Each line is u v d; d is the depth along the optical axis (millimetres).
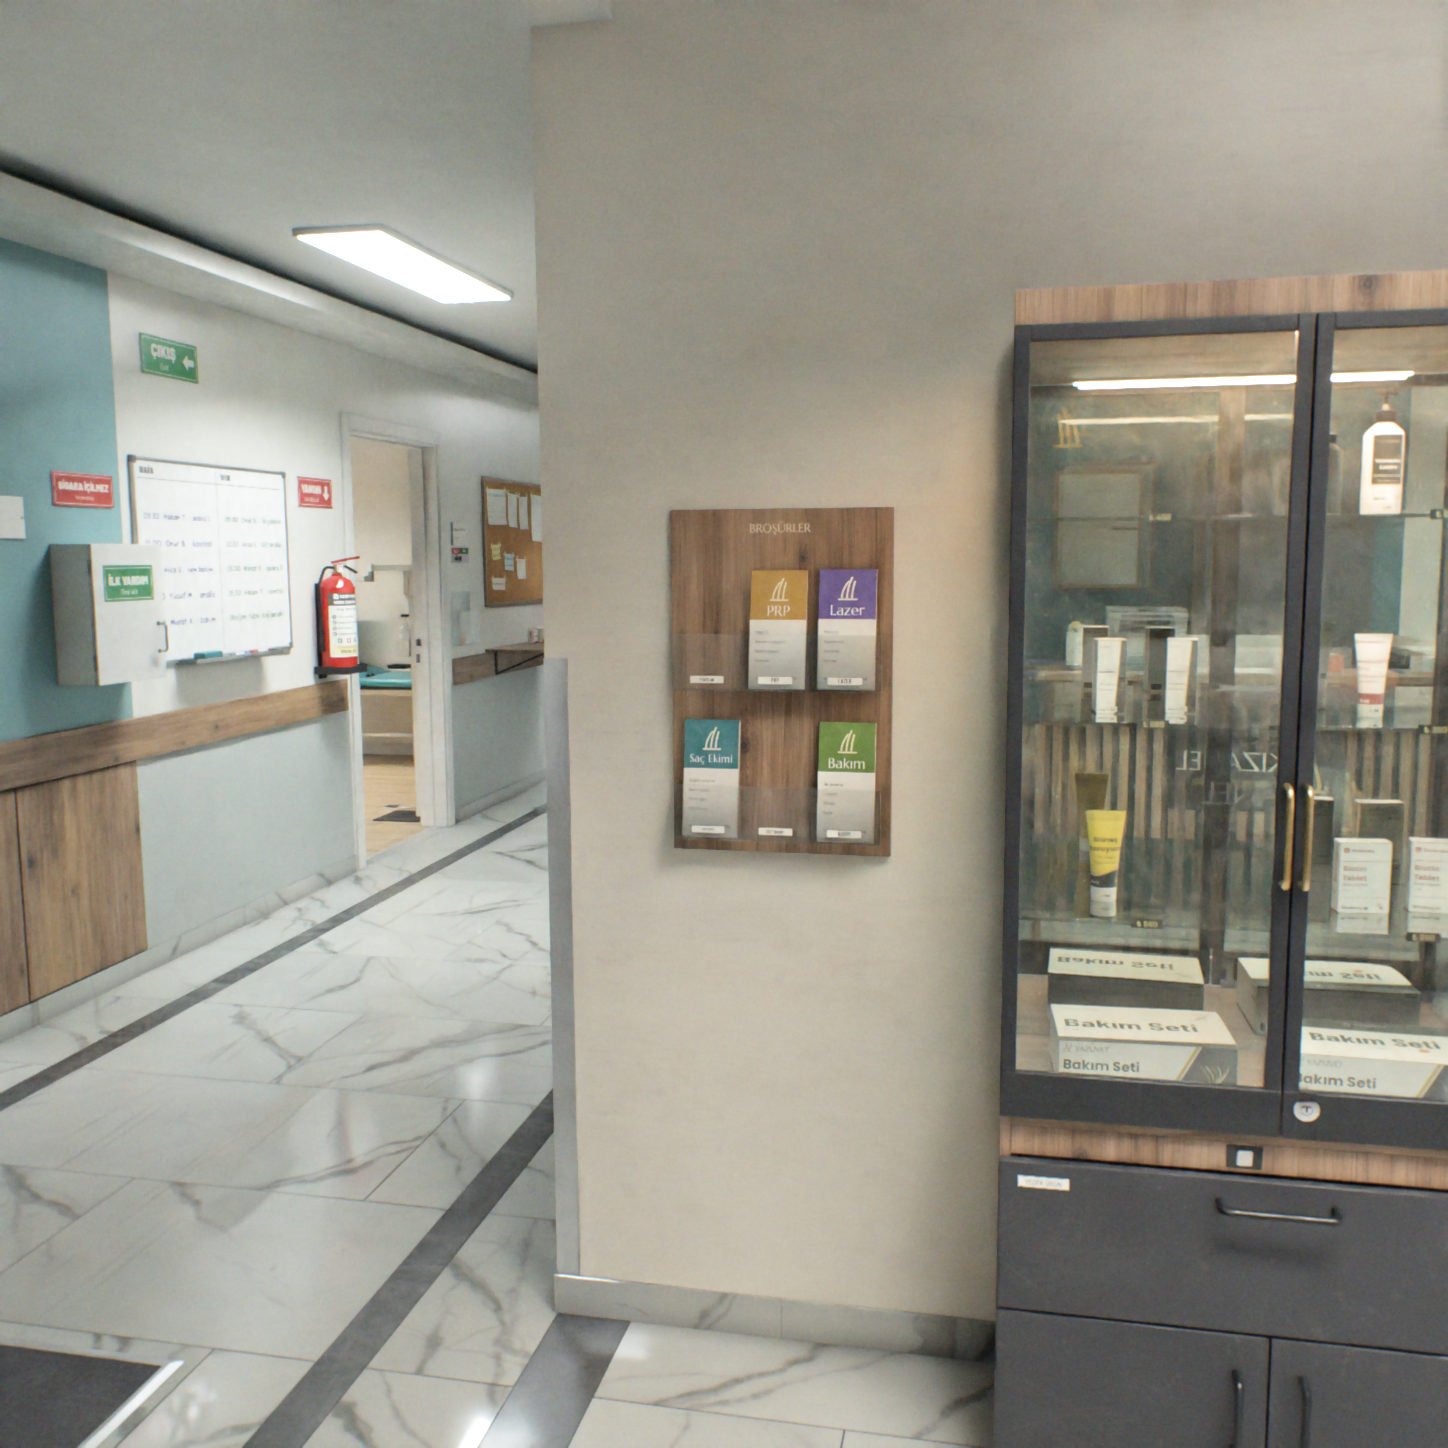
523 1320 2638
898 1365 2484
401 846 6988
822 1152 2517
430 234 4657
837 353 2338
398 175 3937
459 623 7963
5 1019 4192
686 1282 2606
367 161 3797
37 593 4304
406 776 9231
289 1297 2726
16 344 4193
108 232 4109
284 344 5724
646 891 2528
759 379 2371
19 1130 3533
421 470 7247
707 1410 2357
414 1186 3204
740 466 2396
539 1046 4117
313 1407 2372
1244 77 2154
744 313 2363
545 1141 3448
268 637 5622
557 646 2508
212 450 5226
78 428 4477
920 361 2310
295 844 5888
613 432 2437
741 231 2347
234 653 5274
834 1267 2539
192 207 4281
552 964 2584
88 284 4512
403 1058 4025
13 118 3409
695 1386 2425
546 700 2523
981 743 2366
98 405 4573
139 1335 2595
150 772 4885
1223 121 2168
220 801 5322
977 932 2407
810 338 2344
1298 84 2139
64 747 4417
